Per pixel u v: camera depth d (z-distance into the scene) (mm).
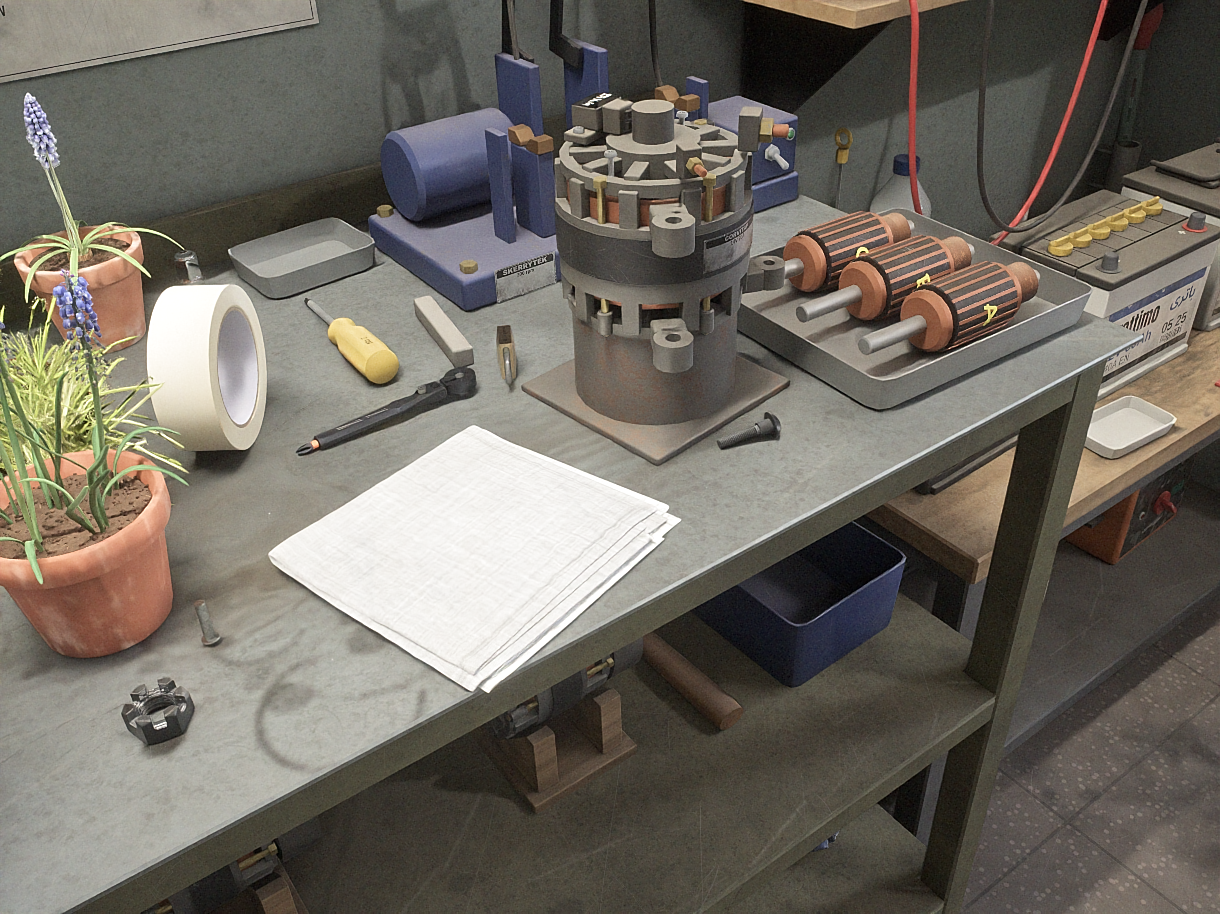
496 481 702
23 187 899
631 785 980
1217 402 1365
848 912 1242
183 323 688
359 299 938
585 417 766
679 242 635
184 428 701
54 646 594
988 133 1642
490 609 604
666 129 683
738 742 1015
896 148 1531
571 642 598
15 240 913
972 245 935
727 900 901
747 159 698
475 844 935
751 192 710
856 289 848
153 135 940
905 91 1488
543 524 664
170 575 628
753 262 774
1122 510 1703
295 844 829
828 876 1280
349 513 675
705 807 958
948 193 1651
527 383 805
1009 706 1084
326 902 894
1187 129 1756
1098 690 1709
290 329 898
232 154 988
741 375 805
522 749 951
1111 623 1659
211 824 506
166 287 969
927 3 1067
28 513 551
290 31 969
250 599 631
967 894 1431
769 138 674
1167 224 1391
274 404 804
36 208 912
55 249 870
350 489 715
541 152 911
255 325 771
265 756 537
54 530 572
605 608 616
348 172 1047
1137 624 1656
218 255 1005
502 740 989
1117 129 1852
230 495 714
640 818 951
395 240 975
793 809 954
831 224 901
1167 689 1706
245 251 983
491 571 630
